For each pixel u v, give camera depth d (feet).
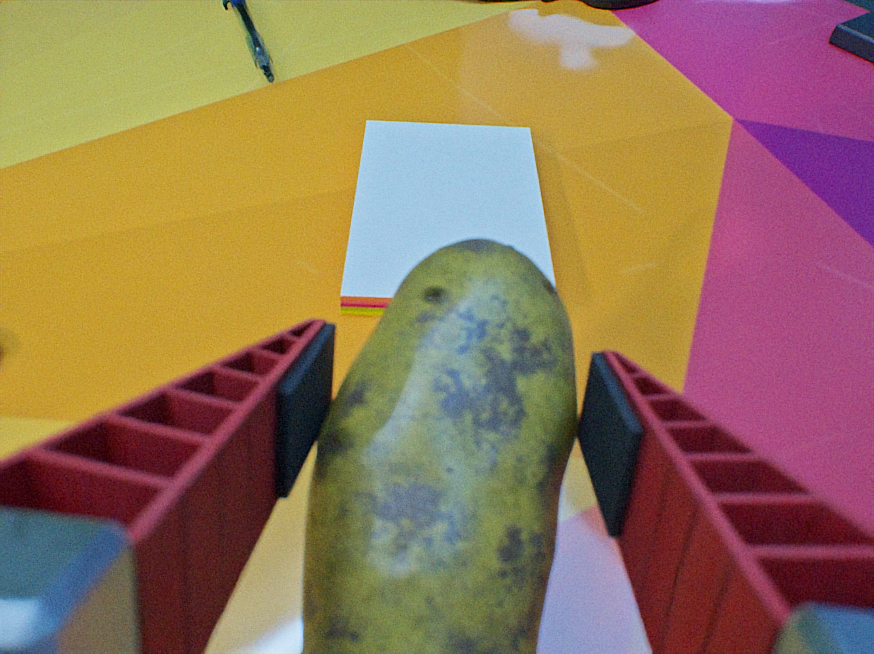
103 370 0.692
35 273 0.781
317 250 0.831
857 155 1.036
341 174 0.940
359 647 0.290
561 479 0.371
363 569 0.303
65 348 0.709
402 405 0.341
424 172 0.901
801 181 0.982
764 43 1.289
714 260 0.854
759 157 1.020
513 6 1.349
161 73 1.104
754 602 0.179
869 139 1.070
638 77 1.173
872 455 0.666
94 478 0.205
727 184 0.968
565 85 1.141
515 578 0.320
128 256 0.808
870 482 0.645
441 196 0.867
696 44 1.272
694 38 1.289
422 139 0.957
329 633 0.299
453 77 1.142
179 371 0.695
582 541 0.591
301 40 1.206
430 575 0.301
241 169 0.936
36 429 0.641
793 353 0.753
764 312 0.795
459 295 0.376
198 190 0.900
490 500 0.326
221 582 0.246
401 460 0.327
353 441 0.337
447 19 1.294
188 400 0.265
